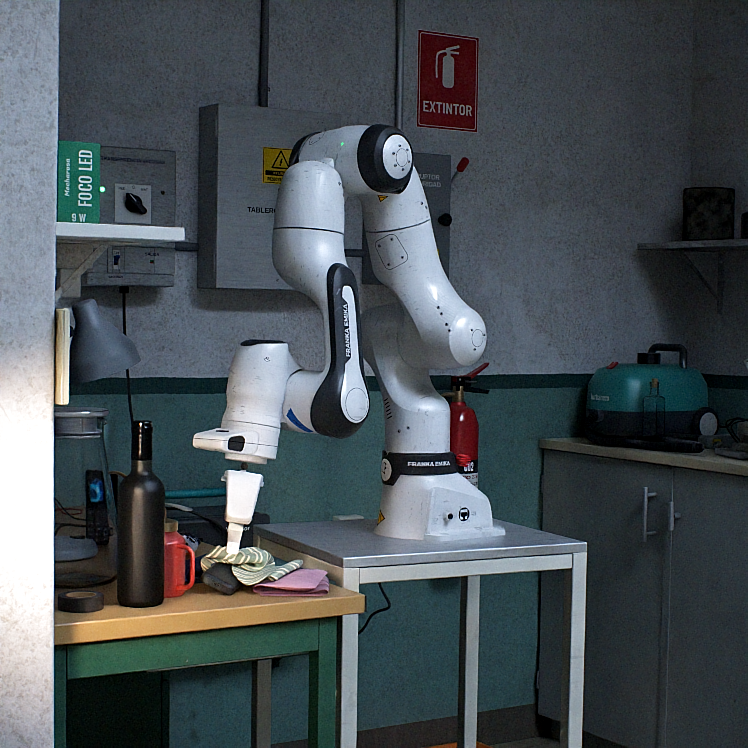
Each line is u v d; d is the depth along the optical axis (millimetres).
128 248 3464
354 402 2226
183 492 3519
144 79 3569
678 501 3768
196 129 3646
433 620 4079
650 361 4196
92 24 3494
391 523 2489
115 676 2665
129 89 3550
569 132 4253
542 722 4295
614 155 4345
